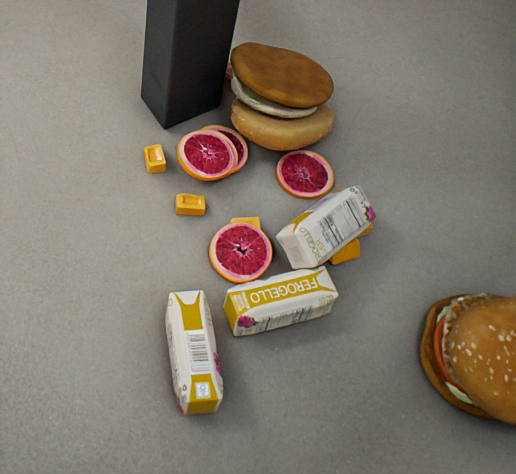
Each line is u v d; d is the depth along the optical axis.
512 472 0.674
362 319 0.761
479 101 0.943
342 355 0.738
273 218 0.832
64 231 0.817
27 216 0.828
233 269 0.785
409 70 0.973
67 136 0.897
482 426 0.698
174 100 0.866
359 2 1.051
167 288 0.778
